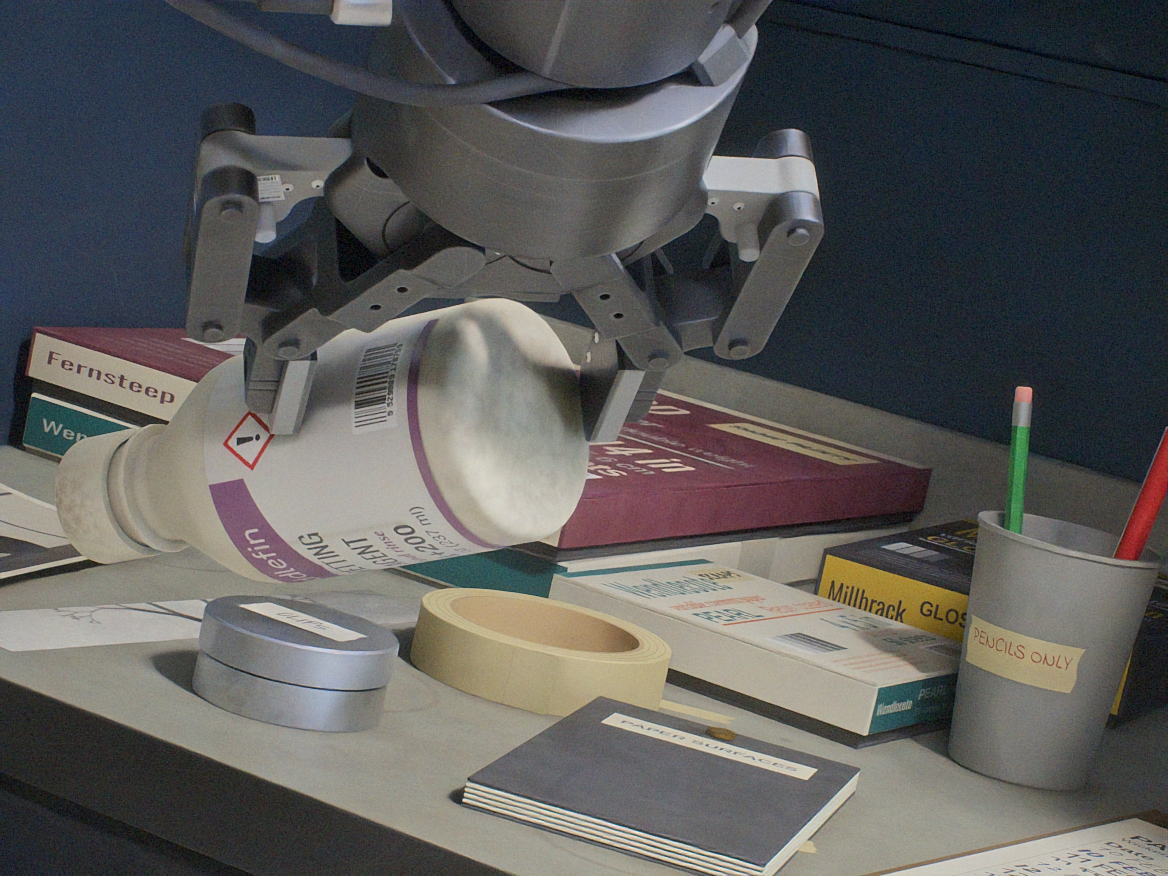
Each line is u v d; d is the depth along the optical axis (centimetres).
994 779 123.6
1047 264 165.5
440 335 72.8
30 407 147.4
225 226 65.4
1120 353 163.6
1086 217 164.4
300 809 100.5
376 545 74.5
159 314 156.9
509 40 58.7
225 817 102.1
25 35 142.6
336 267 68.3
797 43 172.6
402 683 118.3
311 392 74.2
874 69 170.3
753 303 70.0
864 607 142.6
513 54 59.0
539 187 60.8
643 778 107.6
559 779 105.1
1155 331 162.6
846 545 145.5
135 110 150.9
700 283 71.9
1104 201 163.9
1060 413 165.4
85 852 107.8
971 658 124.0
